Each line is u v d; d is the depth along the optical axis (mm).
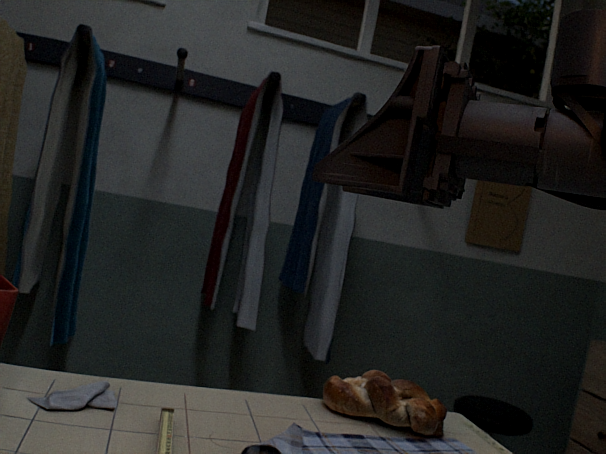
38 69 2256
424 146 475
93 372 2383
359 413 964
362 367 2688
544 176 388
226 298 2505
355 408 963
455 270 2780
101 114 2087
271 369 2576
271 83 2056
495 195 2778
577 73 375
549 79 2972
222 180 2469
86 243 2092
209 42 2420
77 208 1971
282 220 2547
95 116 1989
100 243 2359
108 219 2361
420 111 382
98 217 2351
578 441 2288
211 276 2115
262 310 2549
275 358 2578
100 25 2306
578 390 2997
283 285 2566
